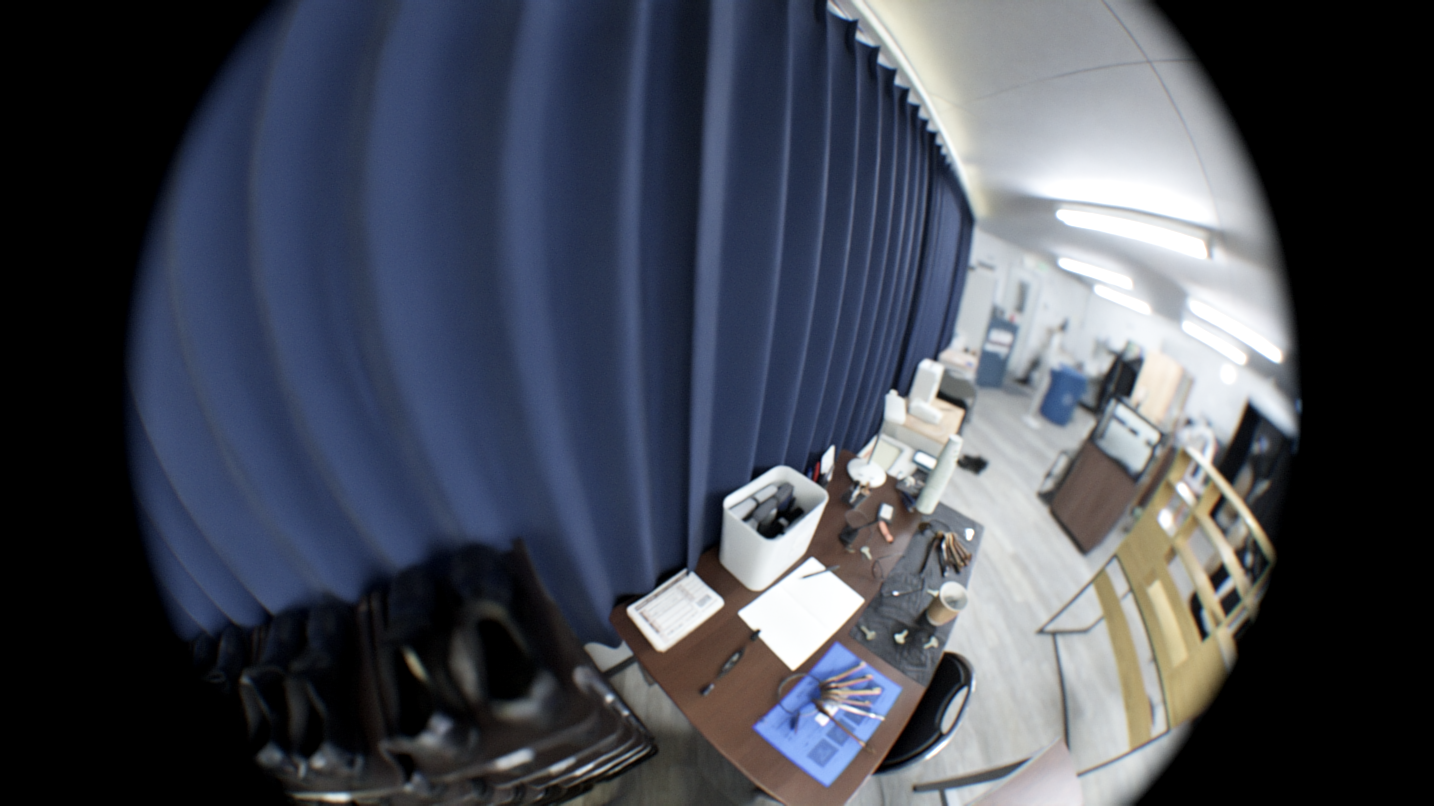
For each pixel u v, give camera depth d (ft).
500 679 0.781
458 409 1.211
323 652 0.404
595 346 1.554
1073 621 2.873
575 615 2.305
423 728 0.457
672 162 1.455
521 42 0.622
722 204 1.806
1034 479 7.203
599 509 2.089
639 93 1.059
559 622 1.108
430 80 0.558
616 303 1.435
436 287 0.986
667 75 1.211
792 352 2.674
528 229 1.066
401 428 1.007
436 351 1.044
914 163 3.258
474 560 1.186
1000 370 12.894
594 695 0.881
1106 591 1.894
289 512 0.567
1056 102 1.326
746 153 1.735
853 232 2.853
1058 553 4.550
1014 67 1.274
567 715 0.784
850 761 1.212
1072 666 2.067
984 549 5.262
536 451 1.434
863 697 1.682
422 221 0.825
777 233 1.947
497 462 1.482
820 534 3.338
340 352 0.773
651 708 3.053
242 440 0.355
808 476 3.649
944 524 3.333
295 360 0.537
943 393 7.509
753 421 2.573
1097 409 5.953
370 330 0.792
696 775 2.212
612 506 2.066
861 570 2.870
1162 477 3.475
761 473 3.272
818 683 1.854
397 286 0.791
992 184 5.087
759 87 1.520
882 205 2.992
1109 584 1.895
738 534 2.588
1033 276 12.308
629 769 2.155
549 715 0.670
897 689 1.681
